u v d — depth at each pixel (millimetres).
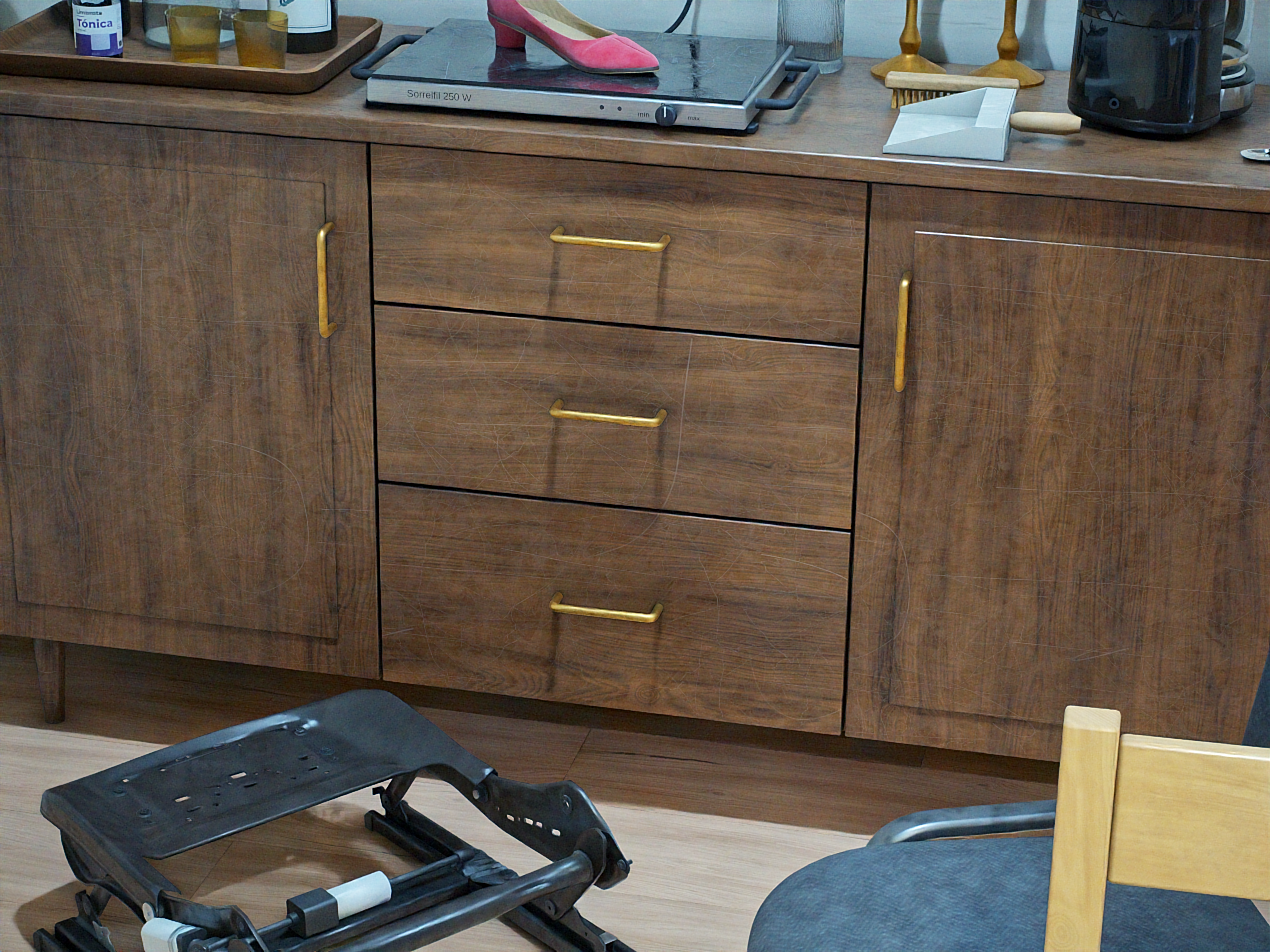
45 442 3247
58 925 2950
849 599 3104
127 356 3178
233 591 3264
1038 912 2160
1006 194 2868
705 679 3163
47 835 3195
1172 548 2969
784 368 2998
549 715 3499
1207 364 2883
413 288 3065
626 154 2934
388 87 3008
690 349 3015
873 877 2195
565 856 2915
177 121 3041
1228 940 2150
